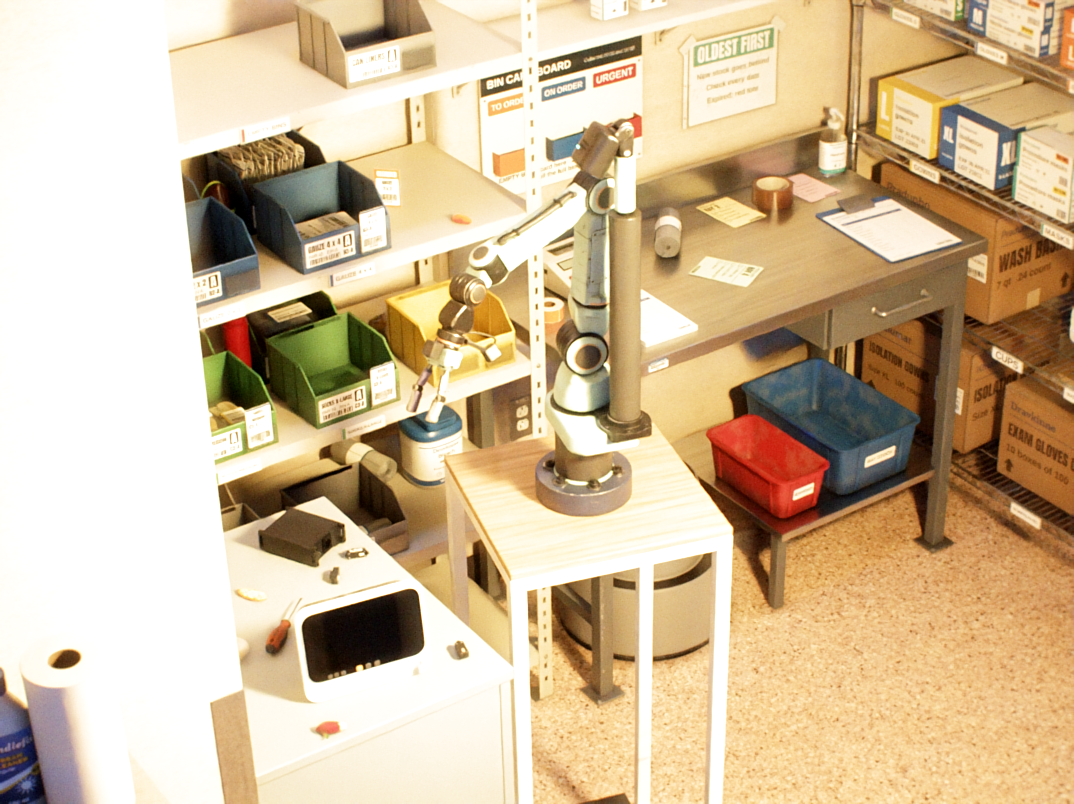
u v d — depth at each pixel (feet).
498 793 10.945
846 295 15.427
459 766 10.684
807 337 15.838
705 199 16.845
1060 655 16.202
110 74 7.647
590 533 11.476
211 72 13.153
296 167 13.927
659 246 15.884
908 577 17.222
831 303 15.369
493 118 15.345
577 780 15.113
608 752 15.382
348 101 12.688
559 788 15.041
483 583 17.096
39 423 8.108
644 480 11.936
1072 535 16.505
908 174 17.225
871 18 17.169
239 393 13.858
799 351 18.378
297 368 13.662
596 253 11.004
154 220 8.024
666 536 11.428
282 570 11.402
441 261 15.673
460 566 12.557
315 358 14.267
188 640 8.997
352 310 15.176
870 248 15.977
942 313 17.129
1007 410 17.054
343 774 10.231
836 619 16.744
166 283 8.176
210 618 9.016
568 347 11.249
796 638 16.540
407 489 15.292
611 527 11.522
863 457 16.775
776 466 17.171
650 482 11.915
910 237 16.127
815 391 18.030
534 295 14.193
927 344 17.593
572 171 15.989
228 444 13.338
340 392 13.680
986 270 16.709
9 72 7.406
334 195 13.788
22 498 8.206
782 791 14.925
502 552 11.338
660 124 16.337
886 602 16.923
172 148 7.934
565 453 11.585
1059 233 15.553
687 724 15.639
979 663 16.158
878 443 16.800
